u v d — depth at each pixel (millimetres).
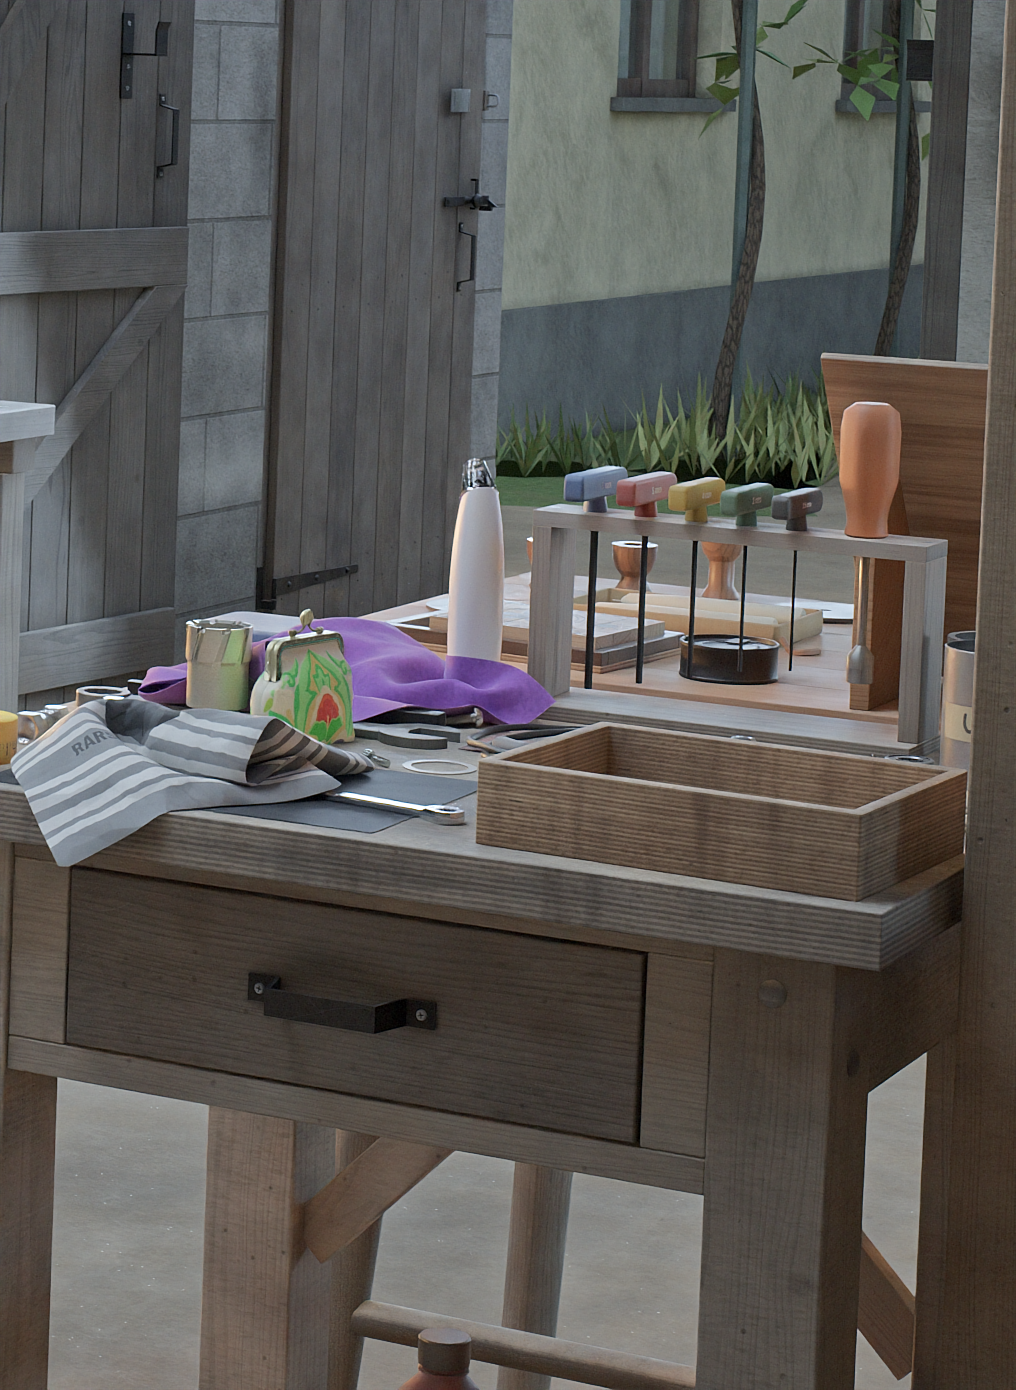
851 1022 2411
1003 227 2401
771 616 3449
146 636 7310
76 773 2607
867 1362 4022
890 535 2892
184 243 7332
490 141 9026
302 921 2558
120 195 7186
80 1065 2648
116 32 7143
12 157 6902
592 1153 2465
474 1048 2501
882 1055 2486
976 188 5475
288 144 8050
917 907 2383
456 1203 4533
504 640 3246
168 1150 4711
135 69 7201
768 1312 2407
